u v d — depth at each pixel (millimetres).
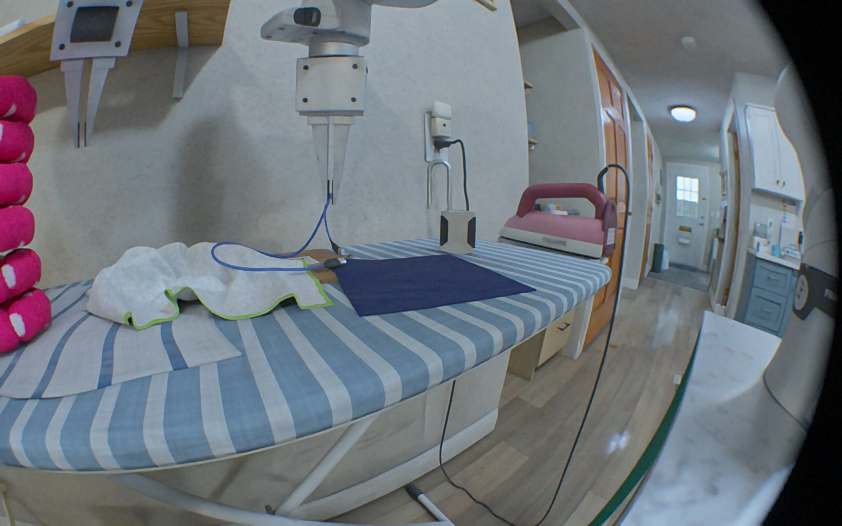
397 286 291
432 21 570
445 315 220
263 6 391
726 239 1435
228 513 281
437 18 575
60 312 193
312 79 296
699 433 91
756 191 644
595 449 812
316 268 324
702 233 3143
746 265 800
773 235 531
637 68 1342
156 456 88
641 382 1115
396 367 154
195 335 182
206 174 427
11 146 97
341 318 220
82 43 117
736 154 1104
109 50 144
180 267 300
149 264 244
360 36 271
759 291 595
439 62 604
